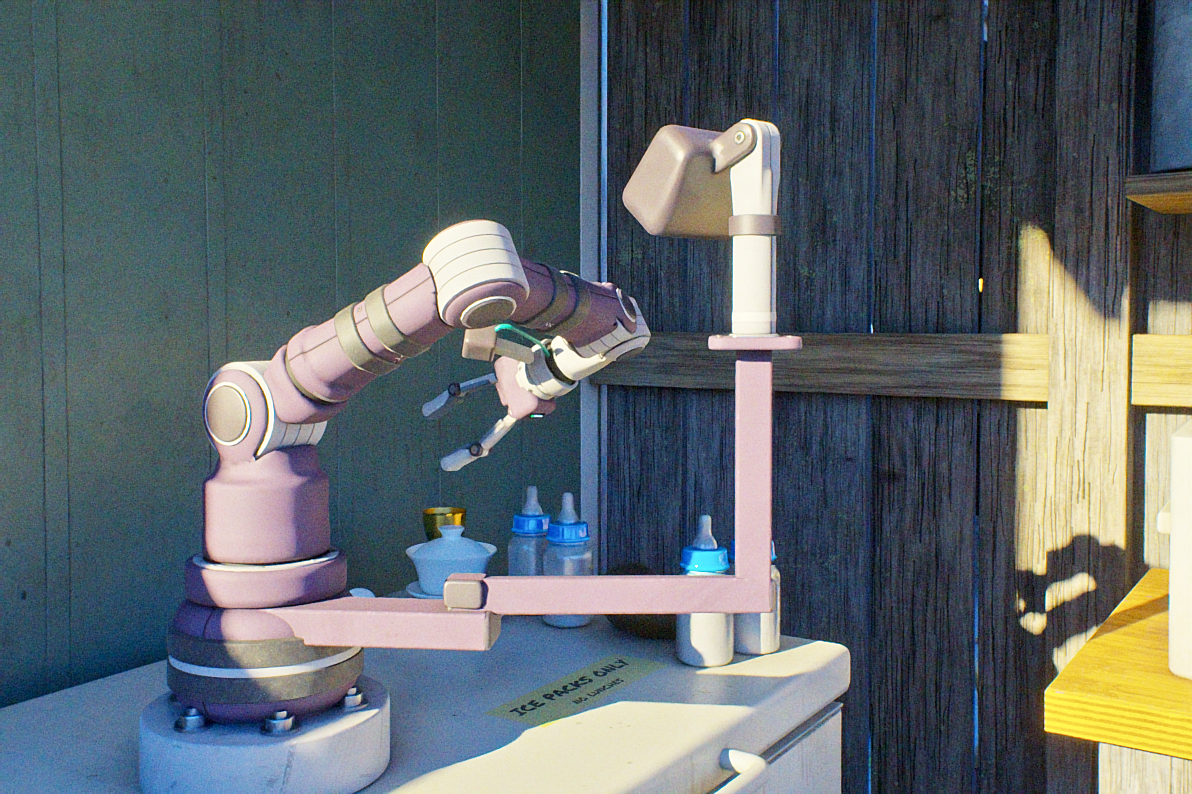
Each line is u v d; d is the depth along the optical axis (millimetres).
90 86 1142
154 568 1214
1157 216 1462
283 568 786
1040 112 1531
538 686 1015
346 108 1425
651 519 1876
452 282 726
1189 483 968
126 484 1184
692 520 1834
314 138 1384
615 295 853
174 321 1227
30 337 1096
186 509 1245
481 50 1642
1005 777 1588
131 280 1183
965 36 1580
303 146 1370
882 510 1666
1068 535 1479
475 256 728
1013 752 1580
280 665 771
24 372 1092
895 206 1640
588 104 1874
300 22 1363
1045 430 1541
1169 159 1196
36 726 926
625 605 776
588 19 1868
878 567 1672
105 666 1170
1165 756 955
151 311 1204
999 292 1567
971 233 1584
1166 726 906
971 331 1589
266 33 1321
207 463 1266
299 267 1369
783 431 1744
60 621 1127
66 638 1133
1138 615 1186
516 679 1034
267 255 1329
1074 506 1474
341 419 1429
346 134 1426
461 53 1606
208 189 1257
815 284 1708
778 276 1739
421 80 1539
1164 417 1465
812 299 1711
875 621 1678
